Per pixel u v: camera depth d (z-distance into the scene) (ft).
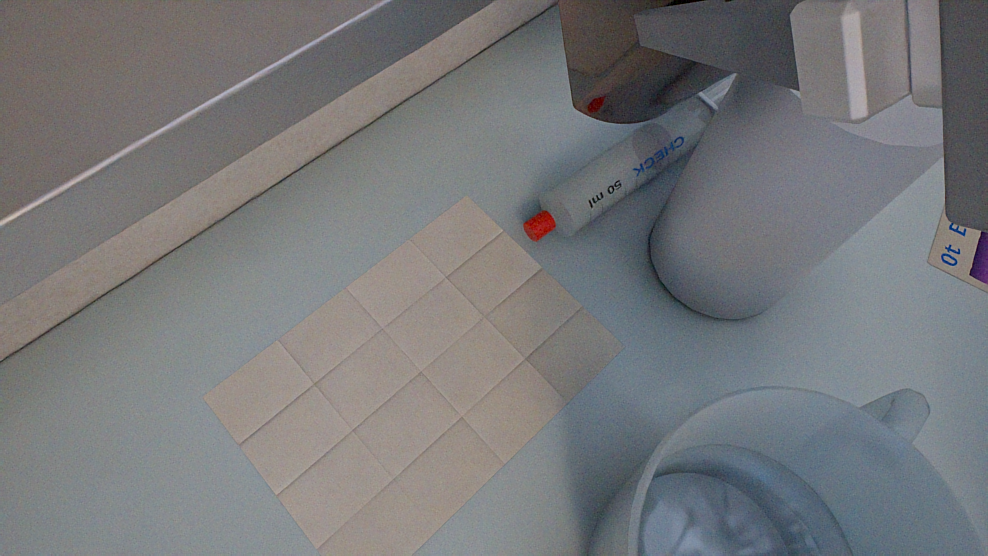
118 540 0.961
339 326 1.125
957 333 1.178
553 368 1.110
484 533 0.990
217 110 0.652
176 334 1.105
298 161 1.263
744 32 0.395
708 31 0.434
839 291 1.204
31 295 1.029
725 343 1.147
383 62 0.780
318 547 0.969
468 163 1.291
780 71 0.378
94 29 0.675
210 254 1.175
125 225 0.674
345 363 1.096
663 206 1.269
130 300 1.128
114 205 0.645
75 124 0.621
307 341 1.110
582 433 1.065
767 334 1.159
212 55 0.667
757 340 1.153
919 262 1.241
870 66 0.311
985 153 0.303
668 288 1.169
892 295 1.206
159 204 0.687
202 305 1.131
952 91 0.302
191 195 1.122
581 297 1.173
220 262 1.169
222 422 1.043
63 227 0.620
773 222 0.872
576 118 1.355
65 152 0.606
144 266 1.166
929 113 0.718
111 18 0.683
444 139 1.314
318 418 1.053
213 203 1.176
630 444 1.060
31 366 1.069
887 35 0.309
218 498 0.993
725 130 0.869
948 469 1.068
